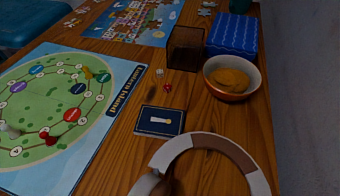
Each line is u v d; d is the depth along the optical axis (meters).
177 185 0.275
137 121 0.334
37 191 0.269
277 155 0.361
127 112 0.362
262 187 0.253
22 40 0.708
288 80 0.382
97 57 0.472
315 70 0.296
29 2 0.900
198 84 0.411
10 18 0.789
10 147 0.313
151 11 0.632
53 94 0.391
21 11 0.831
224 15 0.518
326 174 0.228
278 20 0.523
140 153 0.308
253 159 0.284
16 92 0.395
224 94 0.332
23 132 0.332
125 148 0.314
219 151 0.293
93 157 0.302
